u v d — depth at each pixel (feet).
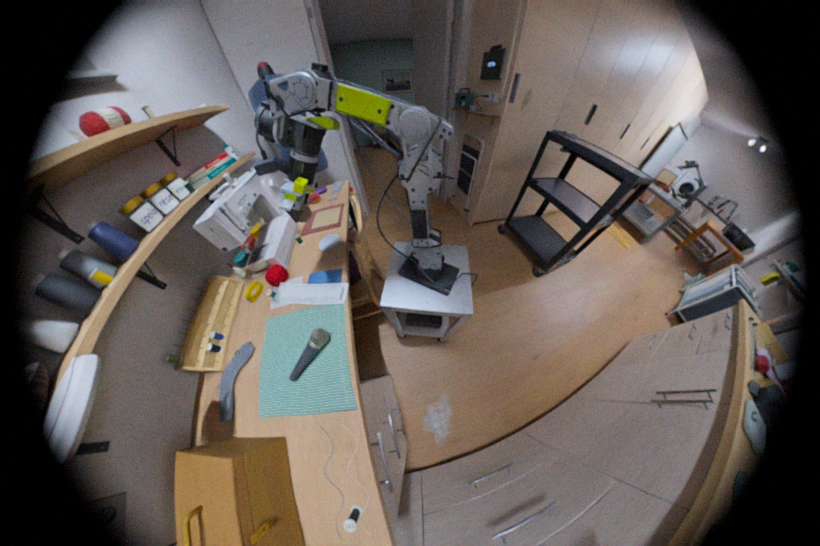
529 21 1.007
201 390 0.924
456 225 5.621
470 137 3.807
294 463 0.725
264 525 0.313
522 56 1.508
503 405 2.625
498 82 2.149
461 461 1.873
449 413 2.657
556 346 3.131
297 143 0.701
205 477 0.319
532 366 2.974
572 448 1.143
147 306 0.675
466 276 1.869
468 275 1.875
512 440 1.924
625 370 1.800
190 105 0.898
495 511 0.830
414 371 3.167
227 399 0.874
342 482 0.684
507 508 0.814
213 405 0.870
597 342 2.986
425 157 0.754
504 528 0.625
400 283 1.861
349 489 0.659
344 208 2.373
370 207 6.549
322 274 1.668
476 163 3.889
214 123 1.354
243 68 1.419
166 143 0.758
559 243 4.174
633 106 1.880
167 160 0.818
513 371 2.977
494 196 4.498
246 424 0.835
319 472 0.710
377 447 1.119
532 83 1.907
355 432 0.887
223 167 1.311
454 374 3.080
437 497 1.244
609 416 1.209
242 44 1.087
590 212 2.676
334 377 1.101
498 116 2.568
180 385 0.783
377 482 0.715
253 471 0.476
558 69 1.603
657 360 1.343
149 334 0.646
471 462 1.770
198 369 0.882
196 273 1.257
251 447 0.582
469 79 2.768
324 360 1.174
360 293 2.599
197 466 0.338
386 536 0.477
